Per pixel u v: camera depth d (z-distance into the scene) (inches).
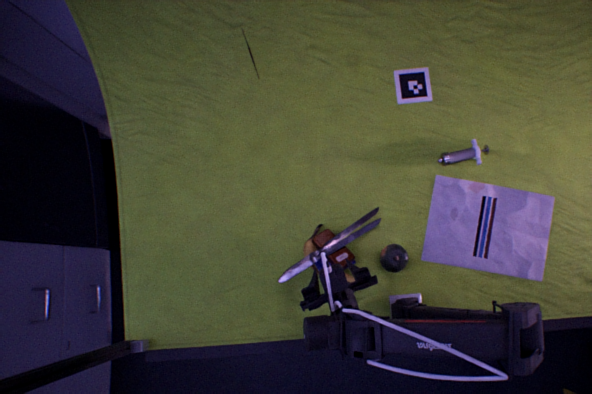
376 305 32.74
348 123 33.40
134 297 32.72
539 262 32.87
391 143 33.33
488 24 33.79
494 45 33.72
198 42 33.67
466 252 32.90
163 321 32.64
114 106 33.40
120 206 33.05
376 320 19.26
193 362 66.42
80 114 61.18
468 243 32.93
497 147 33.34
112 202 67.56
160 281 32.78
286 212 33.06
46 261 53.55
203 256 32.88
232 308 32.70
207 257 32.88
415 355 18.92
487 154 32.58
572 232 33.05
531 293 32.82
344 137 33.34
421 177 33.21
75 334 56.94
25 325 51.45
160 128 33.34
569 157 33.32
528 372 16.62
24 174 52.50
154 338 32.58
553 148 33.35
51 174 55.19
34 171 53.50
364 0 33.87
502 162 33.29
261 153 33.27
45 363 53.61
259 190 33.13
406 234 33.00
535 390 66.36
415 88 33.53
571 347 66.68
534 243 32.95
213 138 33.31
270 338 32.60
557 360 66.58
